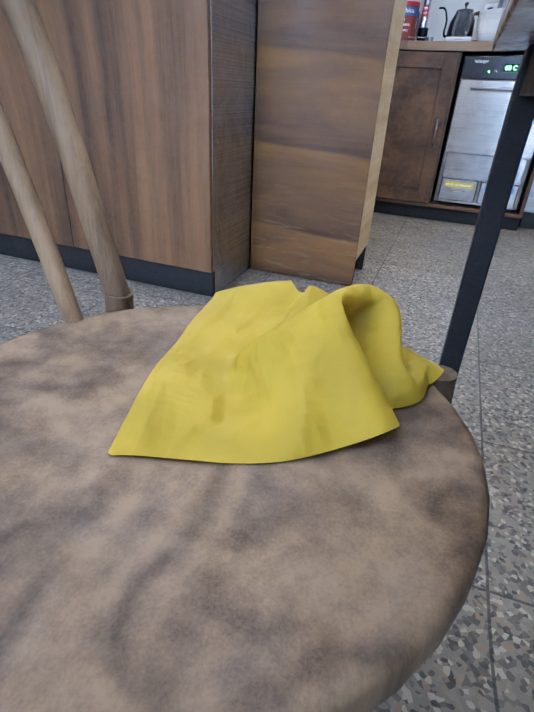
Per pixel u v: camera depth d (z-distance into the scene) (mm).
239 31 1504
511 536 858
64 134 458
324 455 325
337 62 1577
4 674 198
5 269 1816
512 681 651
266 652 209
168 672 200
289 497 290
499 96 2609
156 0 1345
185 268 1708
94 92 1517
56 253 444
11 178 411
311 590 237
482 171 2811
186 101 1438
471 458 328
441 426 359
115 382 386
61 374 390
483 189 2840
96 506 275
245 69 1596
